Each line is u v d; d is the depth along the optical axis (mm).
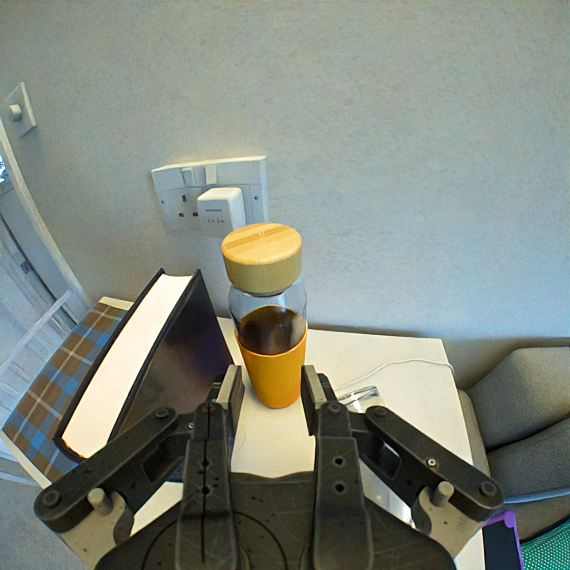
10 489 389
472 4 76
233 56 156
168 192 240
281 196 257
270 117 198
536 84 99
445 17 94
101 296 497
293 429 249
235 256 127
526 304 280
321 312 378
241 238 144
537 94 105
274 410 269
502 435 280
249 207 240
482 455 288
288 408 271
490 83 121
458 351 393
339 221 266
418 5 94
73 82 163
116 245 358
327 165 223
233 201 205
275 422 256
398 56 134
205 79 174
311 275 329
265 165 226
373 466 68
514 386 280
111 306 419
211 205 206
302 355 207
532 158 150
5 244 600
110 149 234
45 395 240
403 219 246
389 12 106
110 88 176
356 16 116
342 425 71
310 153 218
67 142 225
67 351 313
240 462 215
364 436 72
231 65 163
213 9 121
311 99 179
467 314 323
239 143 221
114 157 242
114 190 279
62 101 179
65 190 287
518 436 268
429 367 302
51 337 869
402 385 285
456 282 287
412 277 298
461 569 88
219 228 222
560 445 156
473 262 259
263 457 221
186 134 218
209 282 377
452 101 147
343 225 268
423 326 360
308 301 366
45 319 423
